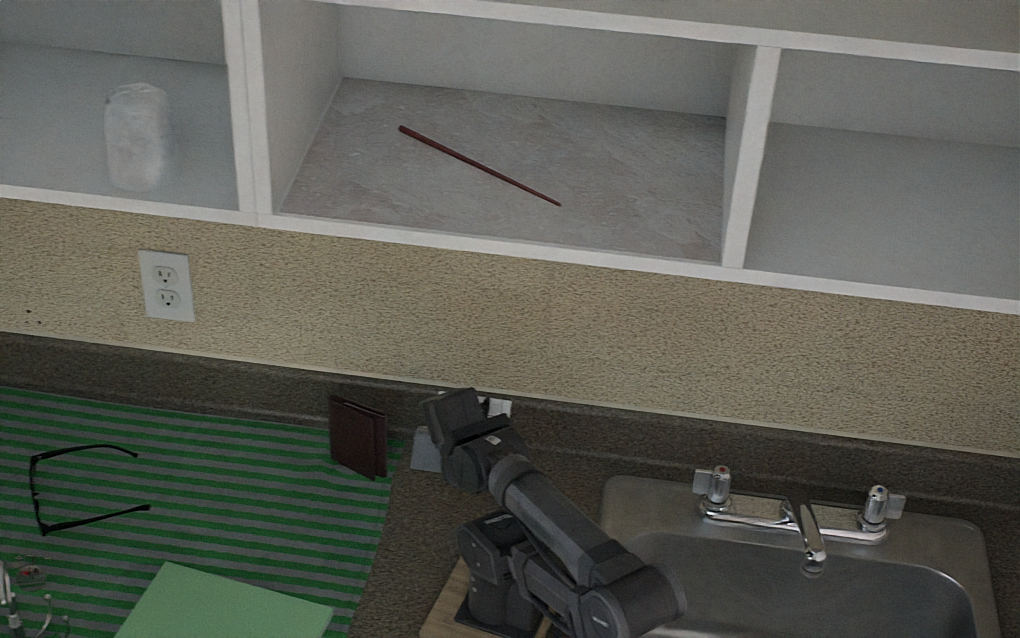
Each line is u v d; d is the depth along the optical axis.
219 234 1.898
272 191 1.467
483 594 1.708
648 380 1.939
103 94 1.663
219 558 1.827
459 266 1.872
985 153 1.628
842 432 1.941
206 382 2.034
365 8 1.658
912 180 1.576
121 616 1.748
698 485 1.893
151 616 1.735
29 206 1.917
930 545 1.883
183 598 1.759
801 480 1.976
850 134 1.651
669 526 1.893
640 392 1.954
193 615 1.739
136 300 1.989
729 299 1.839
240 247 1.906
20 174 1.522
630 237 1.468
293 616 1.743
